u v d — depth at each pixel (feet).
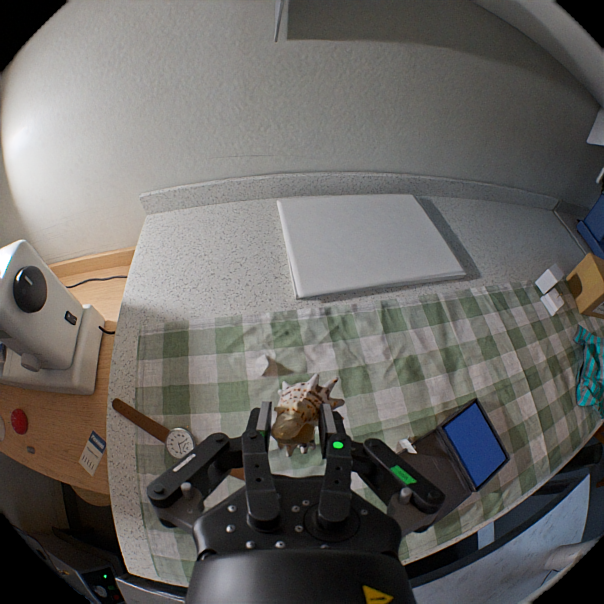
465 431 0.897
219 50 0.880
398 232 1.523
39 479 1.642
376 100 1.244
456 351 1.155
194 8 0.642
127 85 0.870
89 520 2.093
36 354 0.875
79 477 0.955
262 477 0.319
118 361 1.011
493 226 1.750
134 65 0.793
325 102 1.232
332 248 1.409
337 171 1.642
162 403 0.938
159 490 0.262
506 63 0.942
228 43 0.860
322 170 1.620
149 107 1.024
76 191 1.255
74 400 1.236
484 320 1.262
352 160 1.584
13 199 1.018
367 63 1.048
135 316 1.147
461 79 1.105
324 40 0.924
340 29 0.875
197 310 1.196
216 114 1.177
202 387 0.998
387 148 1.531
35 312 0.859
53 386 1.074
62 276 1.757
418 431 0.945
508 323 1.260
